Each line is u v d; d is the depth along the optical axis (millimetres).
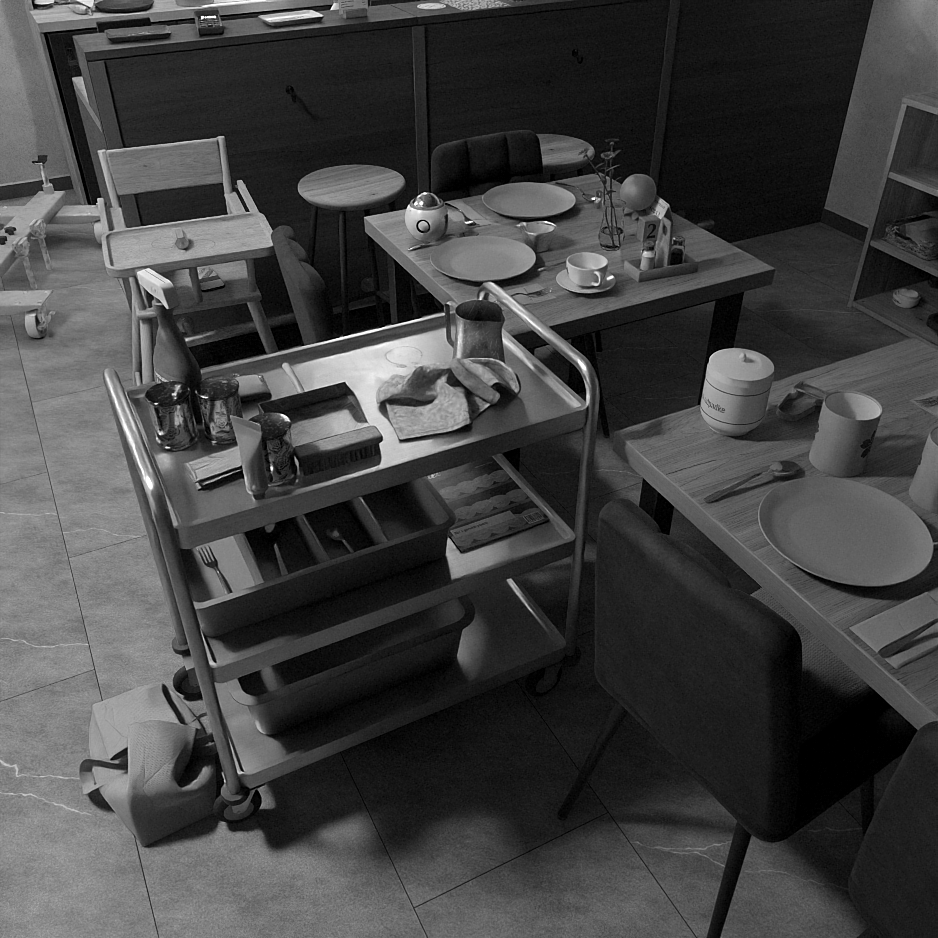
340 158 3201
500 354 1751
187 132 2922
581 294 2206
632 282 2258
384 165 3290
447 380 1683
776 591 1439
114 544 2611
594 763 1797
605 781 1991
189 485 1513
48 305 3797
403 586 1775
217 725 1668
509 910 1764
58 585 2478
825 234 4376
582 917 1753
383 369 1809
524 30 3259
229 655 1636
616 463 2916
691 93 3736
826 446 1612
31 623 2367
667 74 3623
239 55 2870
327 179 2878
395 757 2041
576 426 1682
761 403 1675
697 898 1783
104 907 1770
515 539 1884
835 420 1576
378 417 1673
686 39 3587
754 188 4178
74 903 1777
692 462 1664
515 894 1790
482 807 1941
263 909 1767
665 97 3677
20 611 2401
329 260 3392
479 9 3154
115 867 1835
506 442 1621
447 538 1815
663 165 3868
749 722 1281
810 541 1479
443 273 2301
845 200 4339
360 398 1724
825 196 4420
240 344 3407
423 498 1890
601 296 2197
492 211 2630
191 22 4225
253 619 1685
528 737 2083
